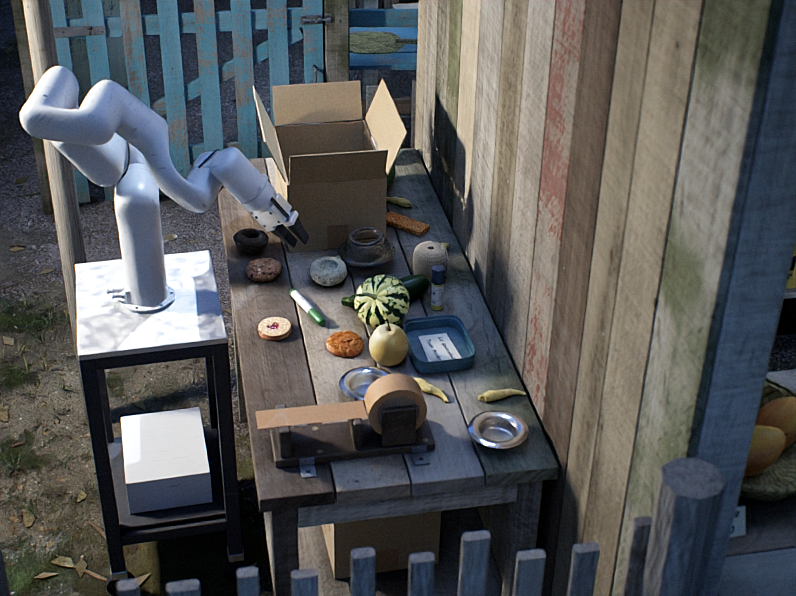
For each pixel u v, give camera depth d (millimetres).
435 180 3166
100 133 2438
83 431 3616
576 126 2004
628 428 1880
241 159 2541
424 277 2693
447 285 2763
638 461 1852
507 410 2384
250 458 3528
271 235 2937
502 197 2514
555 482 2305
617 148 1824
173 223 4668
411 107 4774
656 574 1623
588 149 1955
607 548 2030
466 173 2812
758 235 1489
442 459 2259
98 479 2851
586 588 1734
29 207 4745
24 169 5022
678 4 1559
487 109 2572
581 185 2005
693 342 1608
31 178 4957
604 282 1934
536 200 2271
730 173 1456
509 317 2539
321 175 2763
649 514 1825
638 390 1823
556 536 2329
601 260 1939
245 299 2699
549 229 2206
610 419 1960
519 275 2434
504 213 2509
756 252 1503
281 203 2626
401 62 4853
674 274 1652
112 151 2625
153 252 2740
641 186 1740
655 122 1668
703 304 1566
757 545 1936
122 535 2967
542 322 2302
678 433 1686
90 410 2742
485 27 2530
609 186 1873
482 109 2615
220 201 3075
